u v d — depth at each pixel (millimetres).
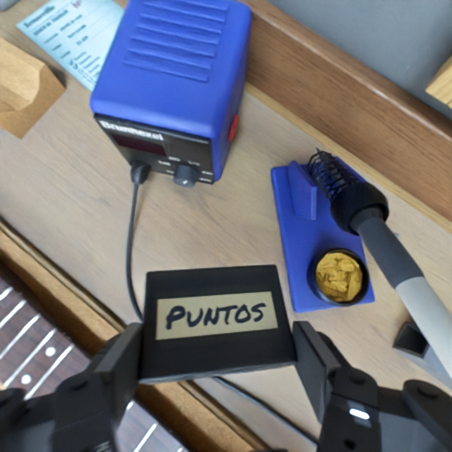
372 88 213
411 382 79
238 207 270
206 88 186
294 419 231
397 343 245
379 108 223
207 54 190
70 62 298
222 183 275
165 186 272
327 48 219
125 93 182
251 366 112
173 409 218
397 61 201
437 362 208
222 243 262
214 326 119
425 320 126
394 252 148
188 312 121
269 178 278
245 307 126
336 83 230
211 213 268
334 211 184
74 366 200
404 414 74
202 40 192
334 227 257
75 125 282
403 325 252
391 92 212
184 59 187
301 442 227
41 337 203
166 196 270
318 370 92
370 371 242
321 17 211
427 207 278
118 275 251
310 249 252
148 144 204
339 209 178
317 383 92
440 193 253
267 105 297
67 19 310
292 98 277
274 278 136
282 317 125
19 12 310
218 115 183
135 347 105
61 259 252
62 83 293
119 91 182
